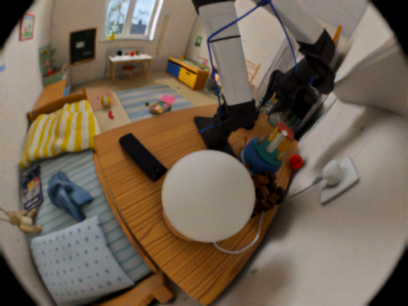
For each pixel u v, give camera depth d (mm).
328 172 145
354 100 176
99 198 489
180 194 107
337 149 203
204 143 341
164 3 1385
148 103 1647
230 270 155
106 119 1261
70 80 1350
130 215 173
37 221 201
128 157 241
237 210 102
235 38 151
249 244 194
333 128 289
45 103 546
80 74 1458
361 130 125
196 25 2228
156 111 1530
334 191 128
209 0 94
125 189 198
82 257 226
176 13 1752
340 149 189
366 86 75
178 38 2393
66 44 782
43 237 160
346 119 216
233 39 153
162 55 2546
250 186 119
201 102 2210
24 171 261
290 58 2327
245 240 200
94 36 1113
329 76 169
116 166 218
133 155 227
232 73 201
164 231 176
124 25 1436
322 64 155
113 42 1507
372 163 70
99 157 214
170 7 1542
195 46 2576
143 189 211
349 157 133
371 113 96
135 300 150
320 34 98
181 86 2467
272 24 1268
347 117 213
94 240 310
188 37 2522
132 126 299
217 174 109
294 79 217
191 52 2744
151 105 1694
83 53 1200
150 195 209
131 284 265
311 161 325
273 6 94
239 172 119
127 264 348
